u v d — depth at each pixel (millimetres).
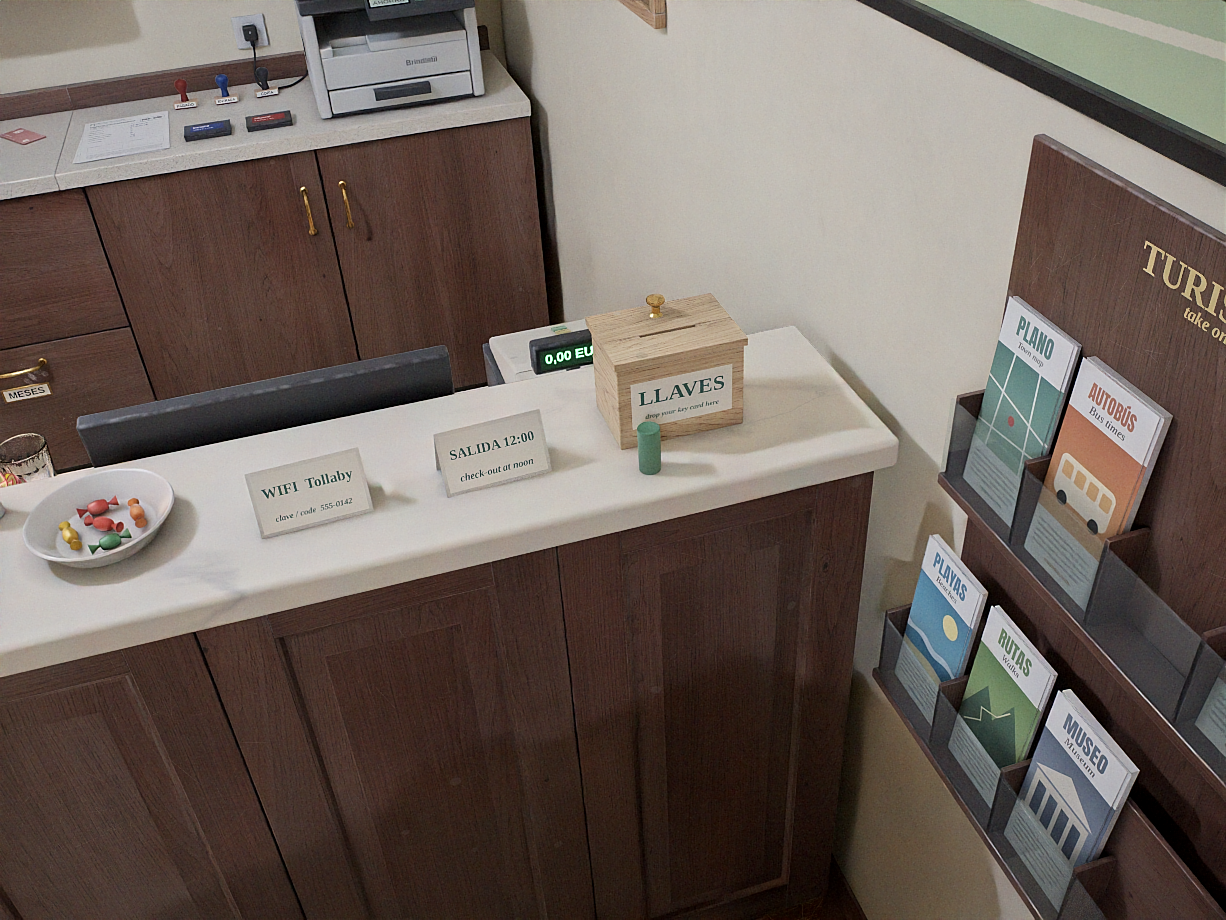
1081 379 964
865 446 1258
